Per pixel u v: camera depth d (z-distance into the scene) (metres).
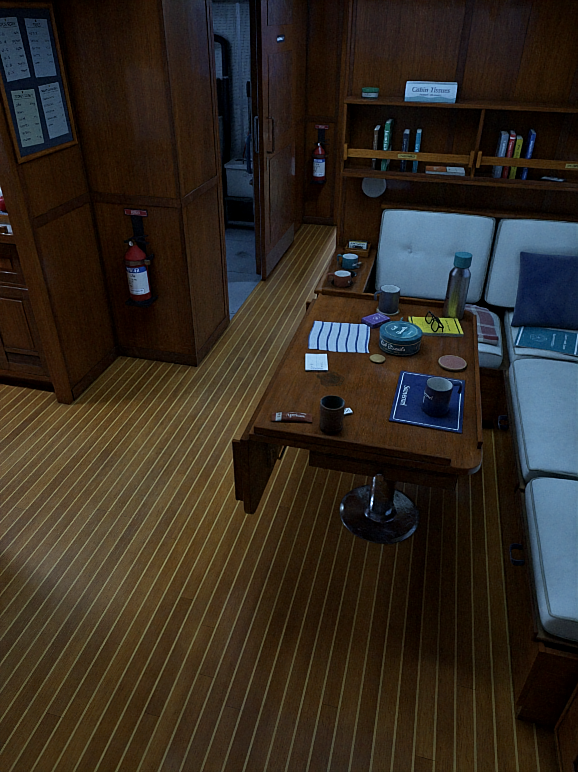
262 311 3.917
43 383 3.104
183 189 2.805
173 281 3.045
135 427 2.821
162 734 1.627
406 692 1.732
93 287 3.048
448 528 2.284
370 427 1.654
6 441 2.723
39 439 2.737
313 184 5.330
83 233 2.891
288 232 4.825
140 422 2.855
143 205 2.851
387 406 1.742
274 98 3.890
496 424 2.660
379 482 2.201
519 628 1.713
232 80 5.020
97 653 1.830
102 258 3.073
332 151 5.131
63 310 2.819
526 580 1.649
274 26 3.683
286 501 2.403
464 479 2.523
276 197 4.293
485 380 2.666
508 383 2.532
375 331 2.149
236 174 5.114
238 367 3.301
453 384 1.675
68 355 2.914
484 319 2.797
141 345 3.331
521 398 2.279
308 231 5.342
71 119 2.643
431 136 2.716
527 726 1.652
